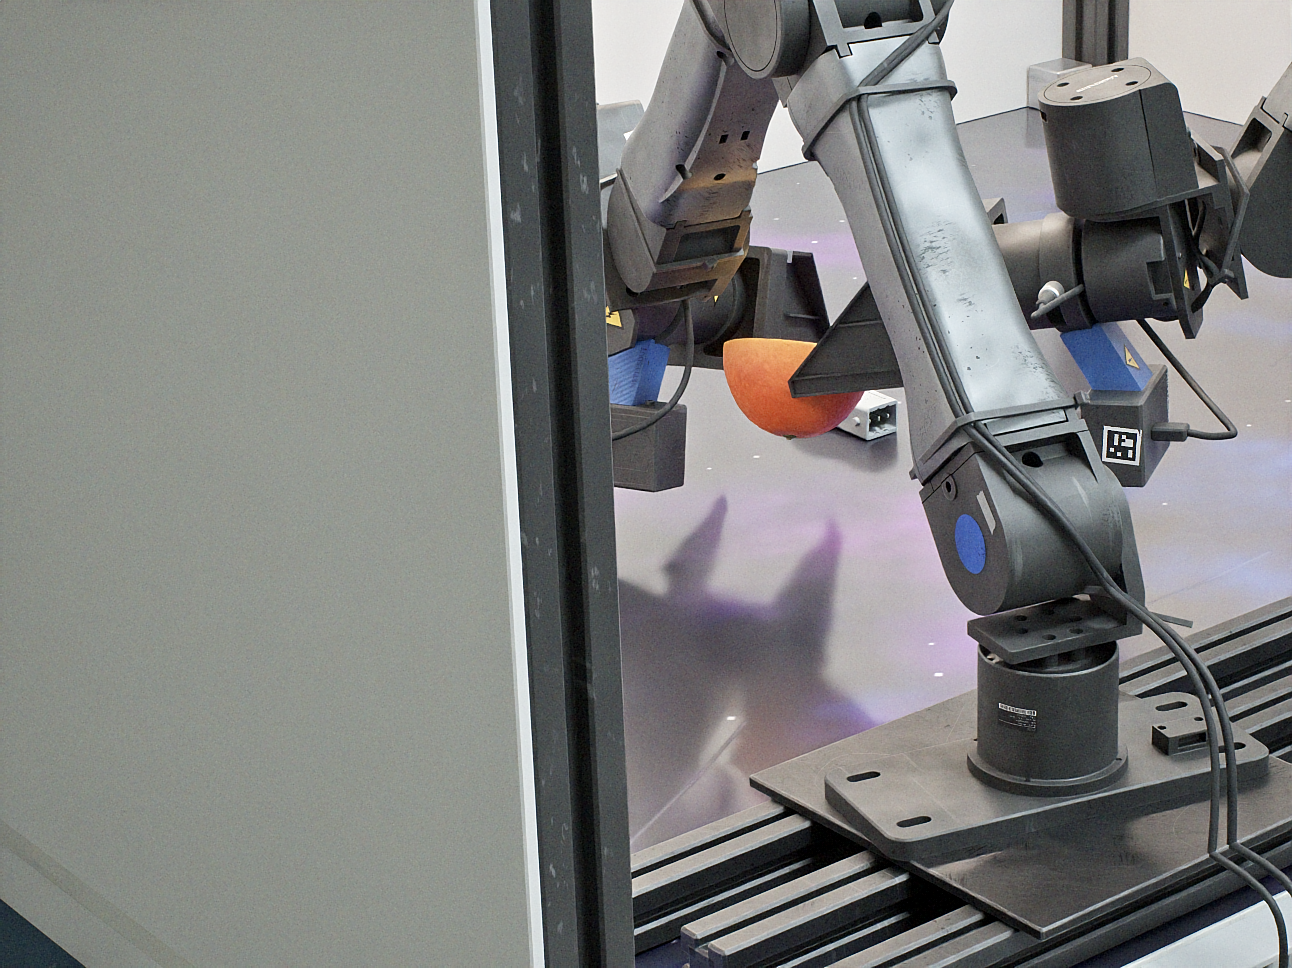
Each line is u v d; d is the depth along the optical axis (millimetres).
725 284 1694
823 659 1608
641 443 1727
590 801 1106
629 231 1653
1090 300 1589
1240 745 1397
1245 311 2104
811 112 1411
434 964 1164
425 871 1152
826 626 1647
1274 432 1888
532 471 1047
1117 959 1316
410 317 1062
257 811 1252
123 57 1182
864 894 1315
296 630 1186
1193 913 1349
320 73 1069
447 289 1038
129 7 1168
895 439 1903
